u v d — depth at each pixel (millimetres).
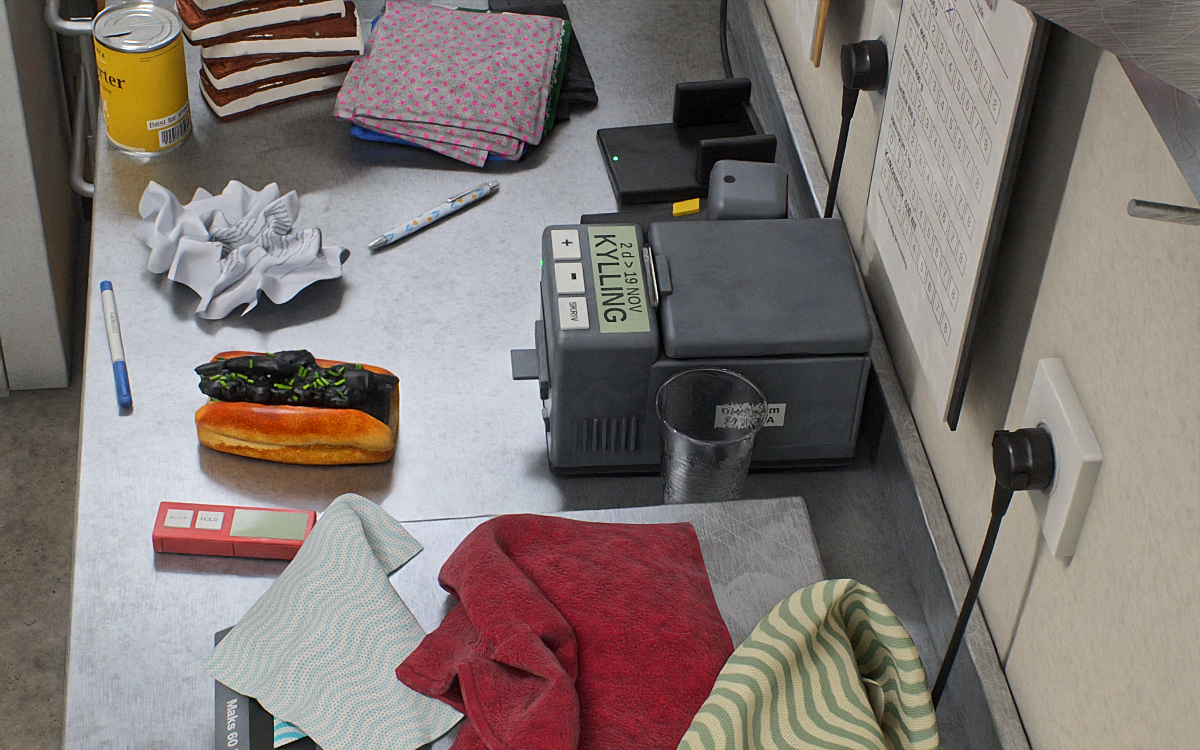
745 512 1406
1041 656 1270
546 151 1817
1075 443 1160
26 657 2517
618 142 1805
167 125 1770
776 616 1297
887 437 1511
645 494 1518
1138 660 1118
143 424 1545
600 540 1343
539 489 1516
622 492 1518
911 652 1326
